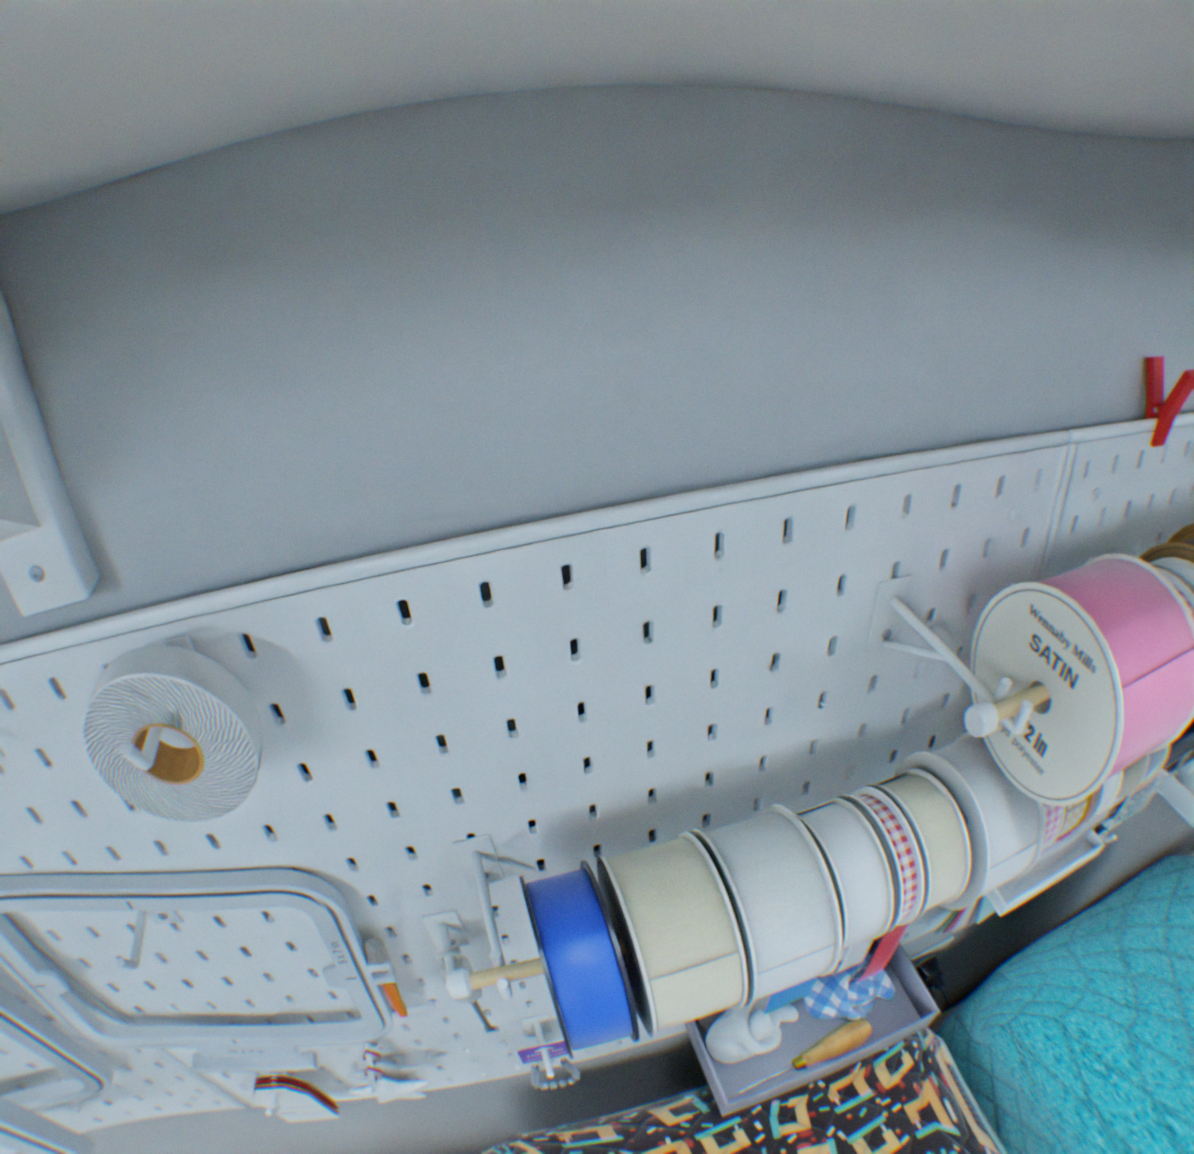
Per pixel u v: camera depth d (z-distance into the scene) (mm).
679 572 292
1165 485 362
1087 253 279
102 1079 386
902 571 327
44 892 284
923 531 317
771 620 320
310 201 201
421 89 160
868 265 261
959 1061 598
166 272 198
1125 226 275
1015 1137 510
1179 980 480
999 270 274
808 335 272
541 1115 720
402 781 316
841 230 250
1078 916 615
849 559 313
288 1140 640
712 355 267
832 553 309
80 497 228
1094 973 507
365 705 288
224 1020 408
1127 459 336
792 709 358
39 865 291
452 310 234
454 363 245
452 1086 548
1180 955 501
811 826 301
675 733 343
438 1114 649
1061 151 245
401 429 253
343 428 246
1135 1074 436
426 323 234
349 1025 405
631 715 329
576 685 310
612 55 136
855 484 292
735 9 87
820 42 111
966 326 287
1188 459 357
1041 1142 478
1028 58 106
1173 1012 460
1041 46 97
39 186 139
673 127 215
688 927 264
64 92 74
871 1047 450
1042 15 80
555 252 232
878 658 356
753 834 299
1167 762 412
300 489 254
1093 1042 465
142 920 300
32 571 216
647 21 98
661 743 345
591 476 283
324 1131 635
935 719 404
